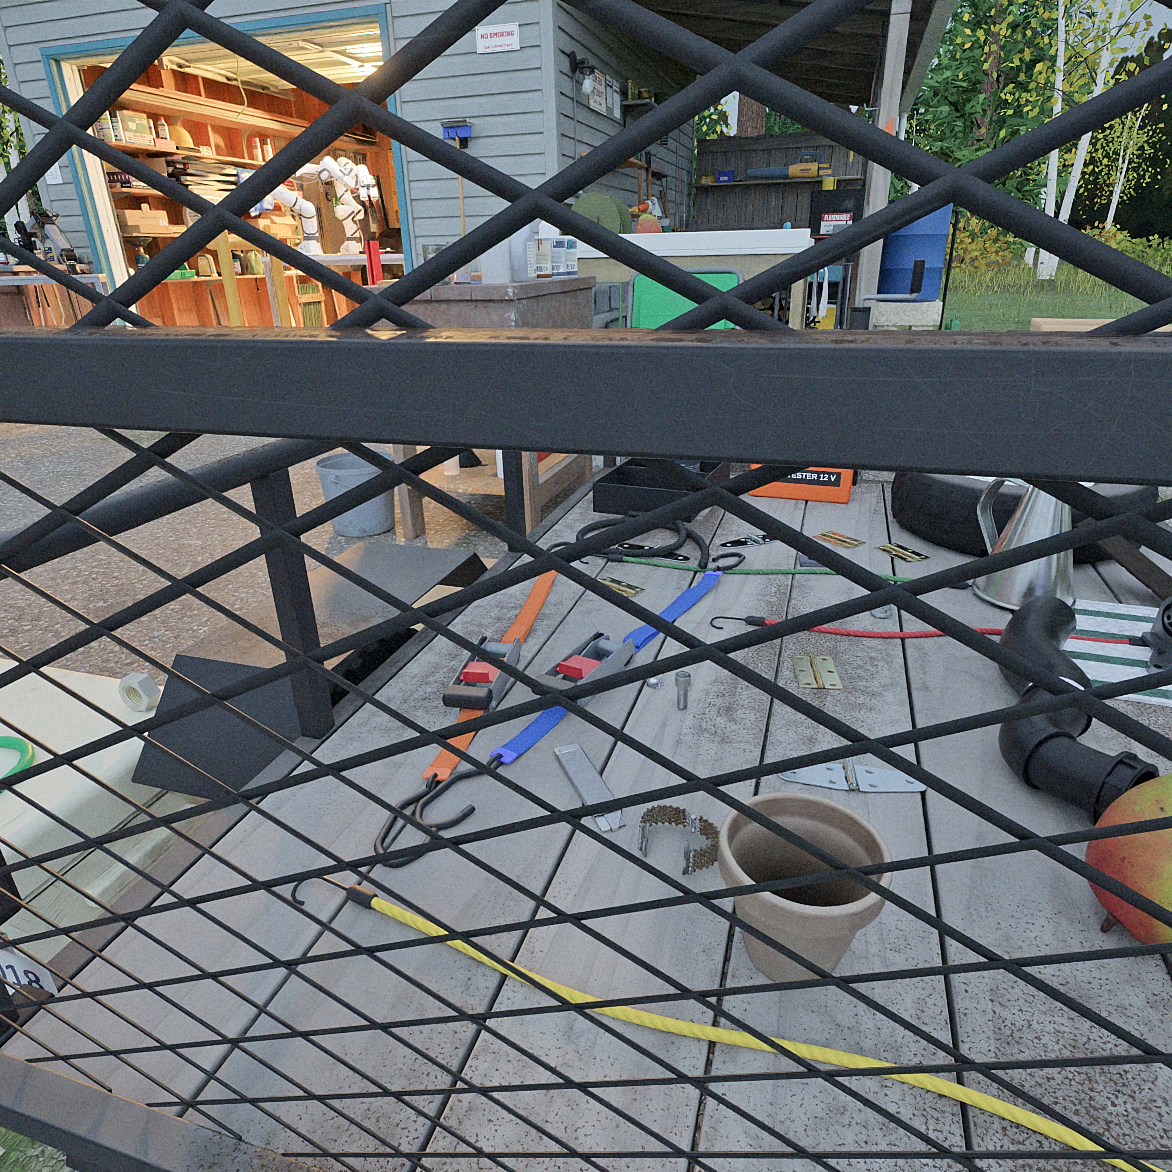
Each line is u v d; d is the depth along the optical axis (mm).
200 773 298
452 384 179
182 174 6297
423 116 4448
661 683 905
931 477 1288
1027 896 601
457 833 680
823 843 562
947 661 942
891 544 1307
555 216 179
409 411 185
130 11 4736
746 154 7688
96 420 215
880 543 1319
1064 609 928
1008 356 143
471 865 644
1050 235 152
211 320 6798
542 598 1128
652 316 2913
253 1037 364
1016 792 715
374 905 597
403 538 2669
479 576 1292
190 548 2622
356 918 595
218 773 845
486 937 576
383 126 183
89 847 344
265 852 663
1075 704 187
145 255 5843
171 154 6067
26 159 214
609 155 170
